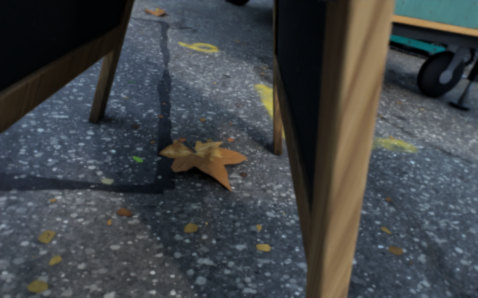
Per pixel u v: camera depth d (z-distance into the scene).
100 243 0.450
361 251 0.525
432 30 1.072
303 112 0.306
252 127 0.819
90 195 0.523
